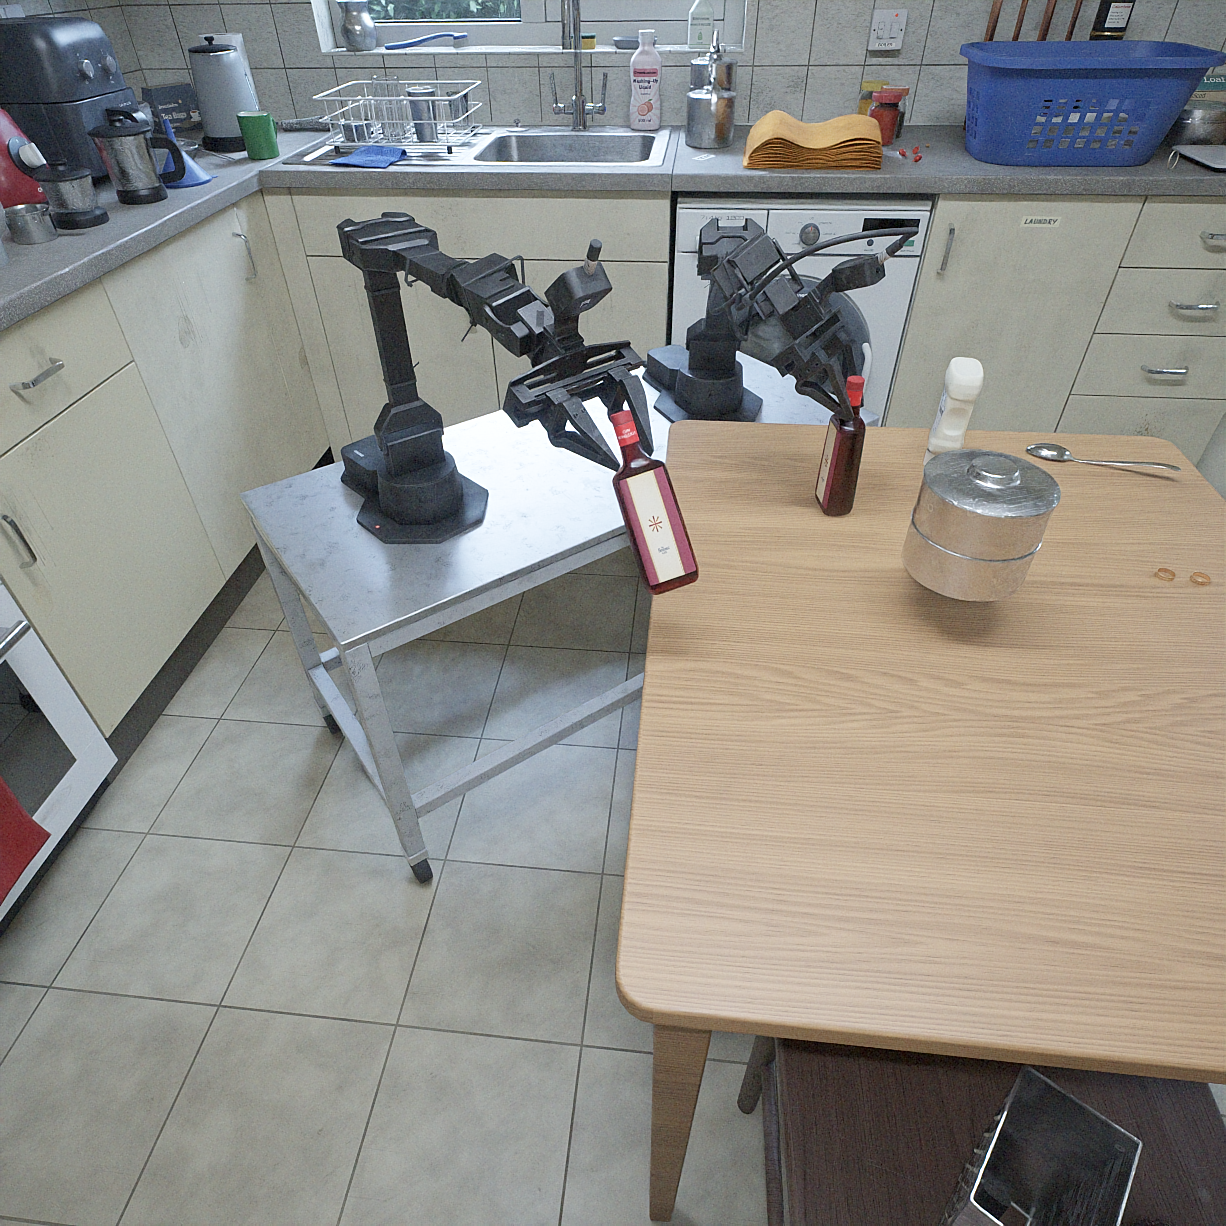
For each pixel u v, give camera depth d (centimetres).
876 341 204.8
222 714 178.6
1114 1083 77.9
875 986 56.5
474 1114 116.9
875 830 66.3
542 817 156.3
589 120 230.3
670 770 71.4
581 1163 112.0
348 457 134.0
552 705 179.1
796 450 115.4
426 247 94.6
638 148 220.2
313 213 198.0
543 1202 108.6
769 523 101.2
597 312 206.5
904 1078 78.6
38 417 133.0
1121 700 77.0
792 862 64.1
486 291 79.4
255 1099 118.9
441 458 125.9
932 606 88.2
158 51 230.7
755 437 118.6
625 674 186.3
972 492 75.1
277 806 159.3
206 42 213.1
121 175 163.1
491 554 121.0
